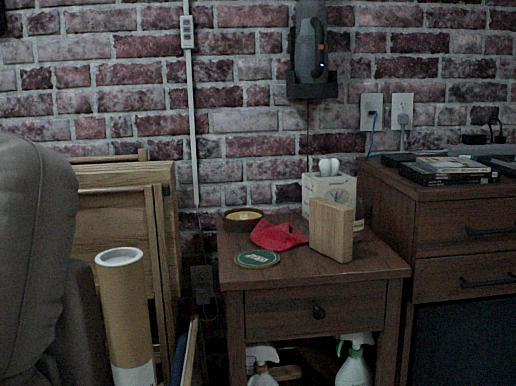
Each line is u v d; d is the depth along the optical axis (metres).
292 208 1.408
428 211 0.961
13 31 1.185
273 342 1.525
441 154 1.361
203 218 1.386
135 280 0.792
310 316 0.937
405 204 1.024
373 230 1.247
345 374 1.051
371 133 1.375
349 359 1.055
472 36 1.330
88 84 1.246
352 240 0.951
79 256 1.193
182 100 1.287
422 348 1.069
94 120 1.273
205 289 1.404
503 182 0.996
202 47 1.255
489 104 1.397
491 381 1.125
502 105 1.403
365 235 1.118
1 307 0.684
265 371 1.028
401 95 1.346
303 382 1.264
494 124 1.413
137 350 0.820
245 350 0.945
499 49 1.349
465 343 1.081
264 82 1.305
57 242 0.780
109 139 1.297
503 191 0.960
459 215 0.972
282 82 1.310
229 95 1.298
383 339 0.976
